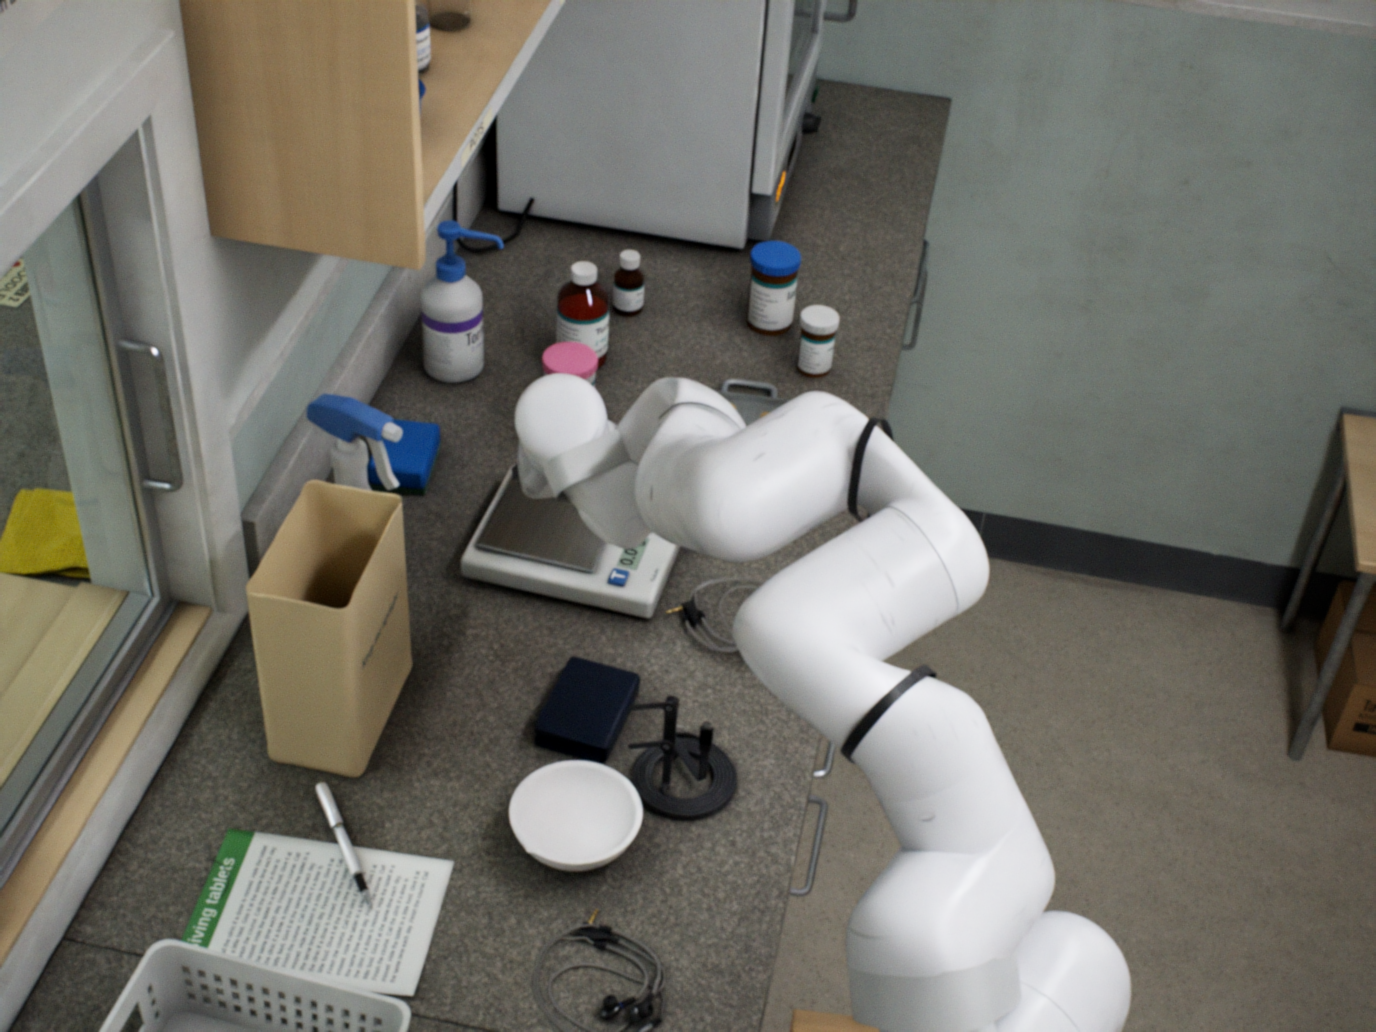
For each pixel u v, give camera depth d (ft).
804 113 8.580
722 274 7.888
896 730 3.669
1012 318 10.059
